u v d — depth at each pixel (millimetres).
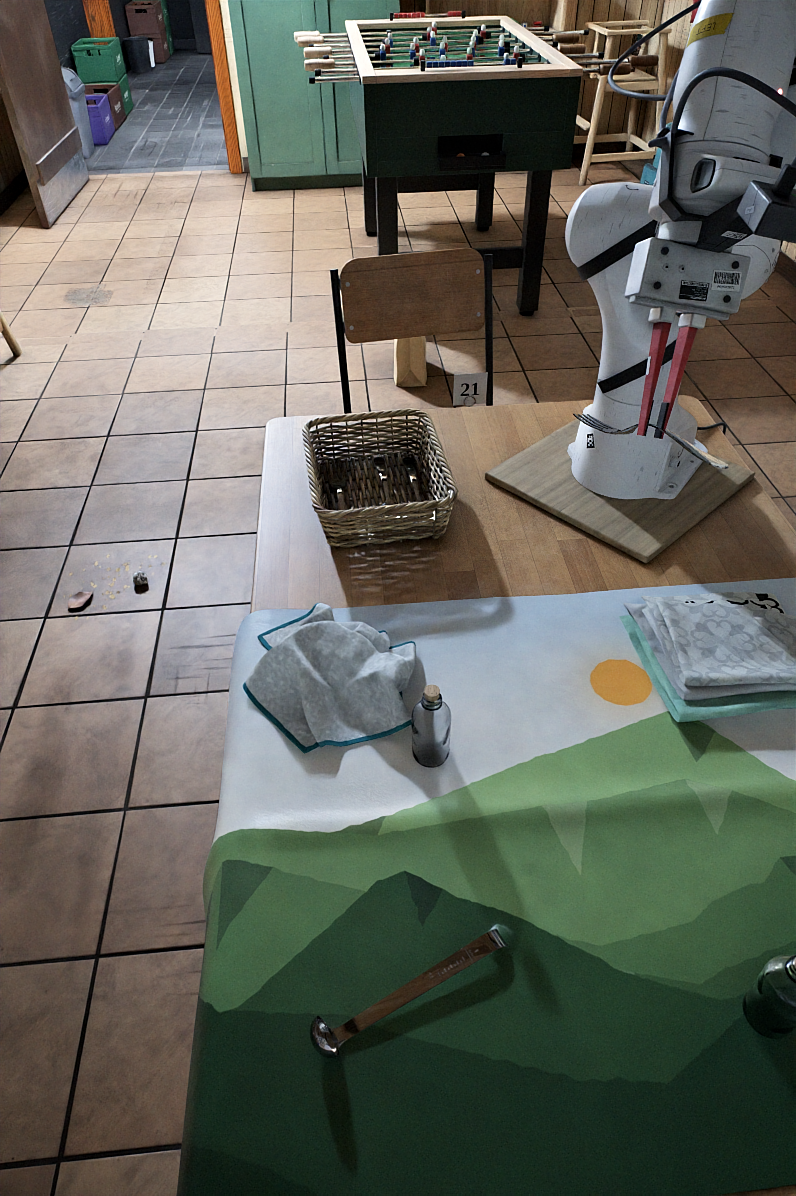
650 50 4592
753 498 1152
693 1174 557
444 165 2829
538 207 3115
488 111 2788
